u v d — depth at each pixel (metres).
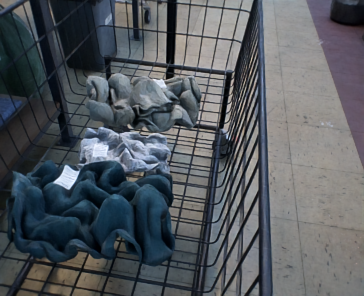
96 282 1.022
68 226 0.596
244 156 0.568
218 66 2.102
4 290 0.990
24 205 0.618
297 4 3.080
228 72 1.214
